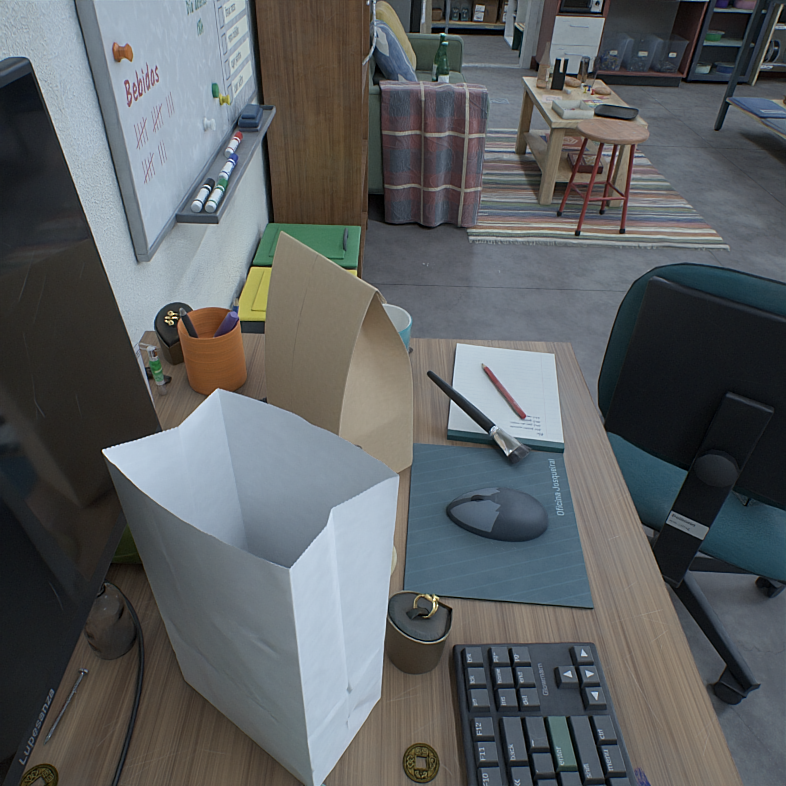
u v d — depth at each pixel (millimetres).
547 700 544
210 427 447
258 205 2010
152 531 389
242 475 494
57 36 760
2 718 349
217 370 840
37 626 384
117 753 512
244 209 1808
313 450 430
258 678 423
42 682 388
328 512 457
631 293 922
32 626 379
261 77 2004
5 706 352
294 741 455
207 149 1351
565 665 569
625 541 696
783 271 2835
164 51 1075
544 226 3116
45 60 735
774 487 941
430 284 2637
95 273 469
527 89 3594
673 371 931
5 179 365
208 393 862
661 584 654
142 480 417
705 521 1009
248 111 1562
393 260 2795
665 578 1119
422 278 2675
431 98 2716
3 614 353
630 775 500
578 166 3043
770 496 953
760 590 1522
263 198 2090
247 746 519
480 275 2713
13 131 374
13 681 360
